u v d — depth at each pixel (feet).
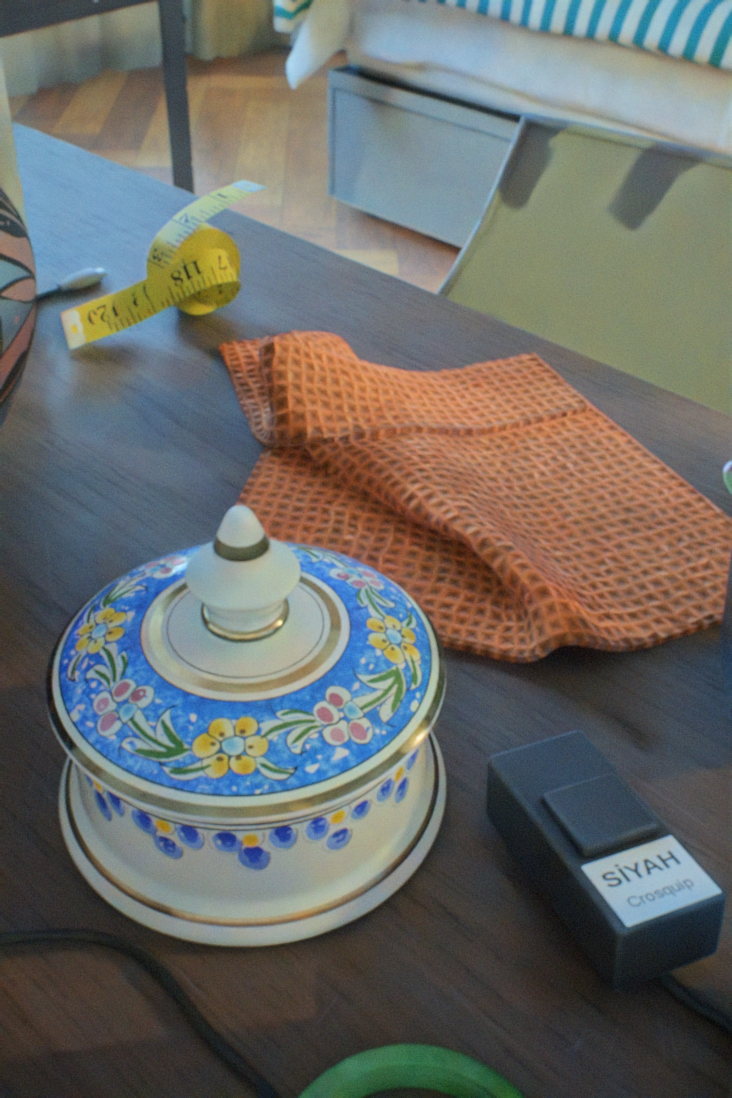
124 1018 0.959
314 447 1.606
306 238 8.519
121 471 1.615
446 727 1.236
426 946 1.021
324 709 0.965
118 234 2.294
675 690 1.289
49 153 2.673
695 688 1.293
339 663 1.002
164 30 5.812
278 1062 0.932
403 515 1.497
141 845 0.997
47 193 2.467
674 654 1.337
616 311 2.519
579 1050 0.946
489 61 7.250
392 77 7.942
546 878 1.027
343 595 1.077
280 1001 0.975
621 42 6.352
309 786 0.931
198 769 0.928
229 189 1.989
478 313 2.044
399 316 2.026
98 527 1.509
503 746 1.216
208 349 1.911
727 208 2.305
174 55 5.932
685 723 1.249
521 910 1.054
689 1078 0.928
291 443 1.605
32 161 2.627
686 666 1.321
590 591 1.399
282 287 2.111
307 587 1.079
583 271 2.521
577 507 1.553
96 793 1.008
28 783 1.160
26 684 1.273
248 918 1.006
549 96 7.057
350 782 0.942
